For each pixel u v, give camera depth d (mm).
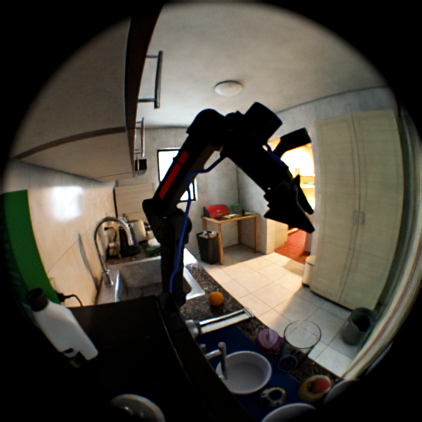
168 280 420
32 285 96
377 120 696
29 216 113
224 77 1229
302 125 1816
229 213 3263
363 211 1040
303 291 1767
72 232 512
